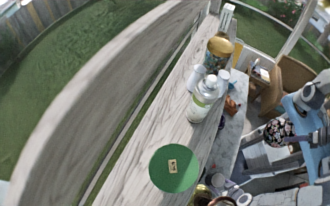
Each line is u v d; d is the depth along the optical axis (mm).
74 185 104
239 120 828
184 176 209
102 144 134
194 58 480
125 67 121
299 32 963
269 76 1520
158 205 253
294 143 1185
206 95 239
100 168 370
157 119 361
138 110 490
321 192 106
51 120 71
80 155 103
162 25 150
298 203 149
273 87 1469
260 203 264
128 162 305
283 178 1253
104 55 99
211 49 347
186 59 477
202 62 469
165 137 336
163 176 210
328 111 1059
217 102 383
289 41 1177
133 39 112
